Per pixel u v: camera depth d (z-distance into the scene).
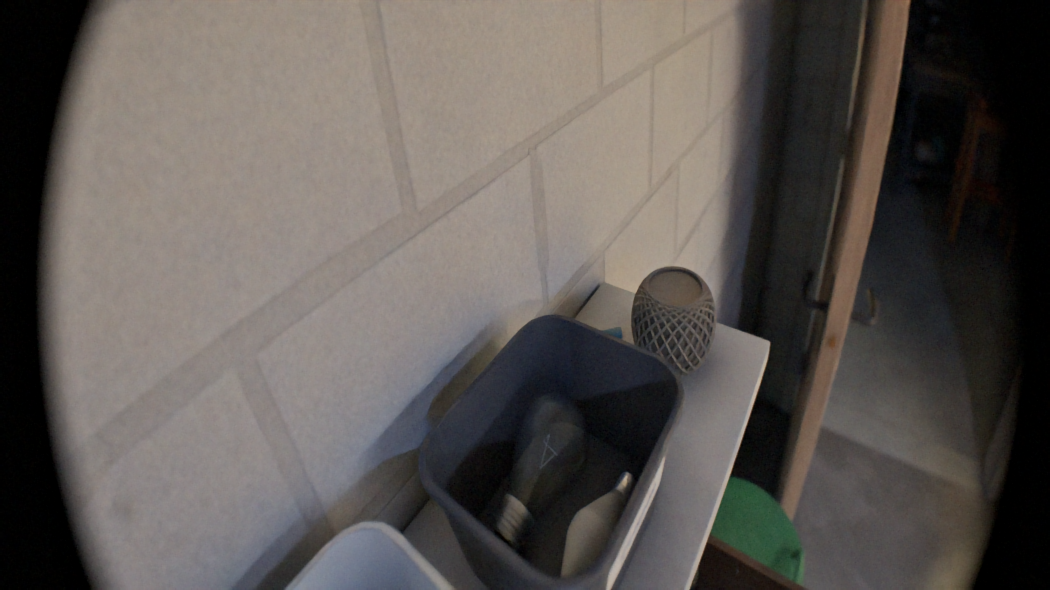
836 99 1.465
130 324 0.175
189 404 0.203
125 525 0.182
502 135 0.354
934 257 2.758
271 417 0.242
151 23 0.160
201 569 0.219
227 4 0.183
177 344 0.194
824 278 1.445
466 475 0.322
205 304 0.202
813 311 1.859
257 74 0.201
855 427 1.941
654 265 0.706
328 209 0.247
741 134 1.045
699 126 0.762
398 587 0.258
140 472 0.187
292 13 0.209
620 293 0.528
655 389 0.321
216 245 0.201
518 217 0.392
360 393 0.289
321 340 0.259
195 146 0.185
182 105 0.177
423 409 0.341
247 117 0.202
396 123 0.274
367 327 0.284
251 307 0.221
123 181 0.163
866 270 2.763
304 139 0.228
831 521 1.653
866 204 0.772
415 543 0.332
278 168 0.219
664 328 0.391
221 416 0.217
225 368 0.216
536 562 0.308
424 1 0.270
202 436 0.210
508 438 0.357
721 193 0.983
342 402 0.279
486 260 0.368
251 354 0.226
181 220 0.186
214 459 0.217
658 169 0.642
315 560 0.233
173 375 0.195
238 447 0.228
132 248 0.171
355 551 0.248
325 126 0.236
